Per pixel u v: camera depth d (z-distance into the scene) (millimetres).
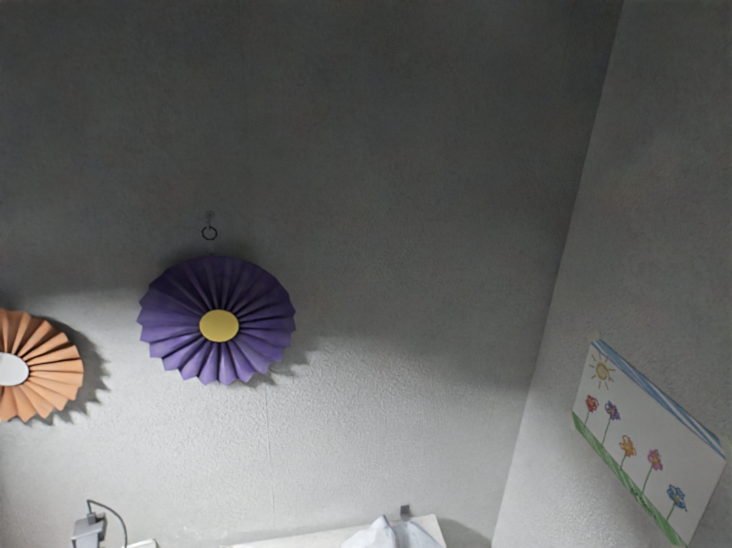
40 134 691
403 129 794
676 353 701
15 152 695
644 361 764
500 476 1249
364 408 1050
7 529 1002
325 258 870
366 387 1025
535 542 1131
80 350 854
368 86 752
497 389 1106
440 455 1167
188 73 695
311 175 797
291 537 1161
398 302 944
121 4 642
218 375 912
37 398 851
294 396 997
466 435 1154
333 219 839
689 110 660
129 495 1027
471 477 1228
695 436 673
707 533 663
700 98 643
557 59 793
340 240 860
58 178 722
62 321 824
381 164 813
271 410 1001
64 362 834
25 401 850
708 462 654
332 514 1184
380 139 793
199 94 710
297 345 942
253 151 761
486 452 1196
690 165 663
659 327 730
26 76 657
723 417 630
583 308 912
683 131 672
